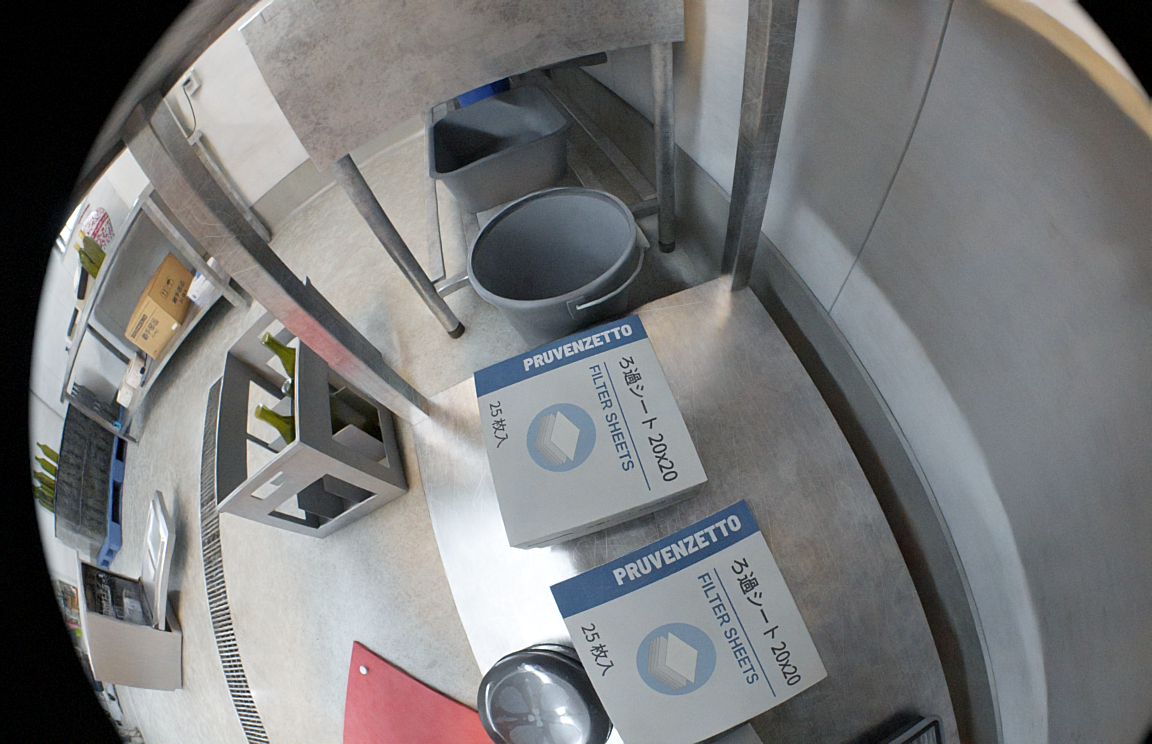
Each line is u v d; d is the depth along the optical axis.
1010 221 0.204
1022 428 0.273
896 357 0.458
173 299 0.826
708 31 0.429
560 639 0.461
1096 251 0.120
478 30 0.322
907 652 0.404
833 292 0.539
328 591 0.681
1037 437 0.252
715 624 0.363
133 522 0.765
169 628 0.514
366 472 0.622
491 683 0.375
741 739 0.363
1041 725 0.188
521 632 0.467
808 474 0.519
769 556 0.384
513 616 0.475
